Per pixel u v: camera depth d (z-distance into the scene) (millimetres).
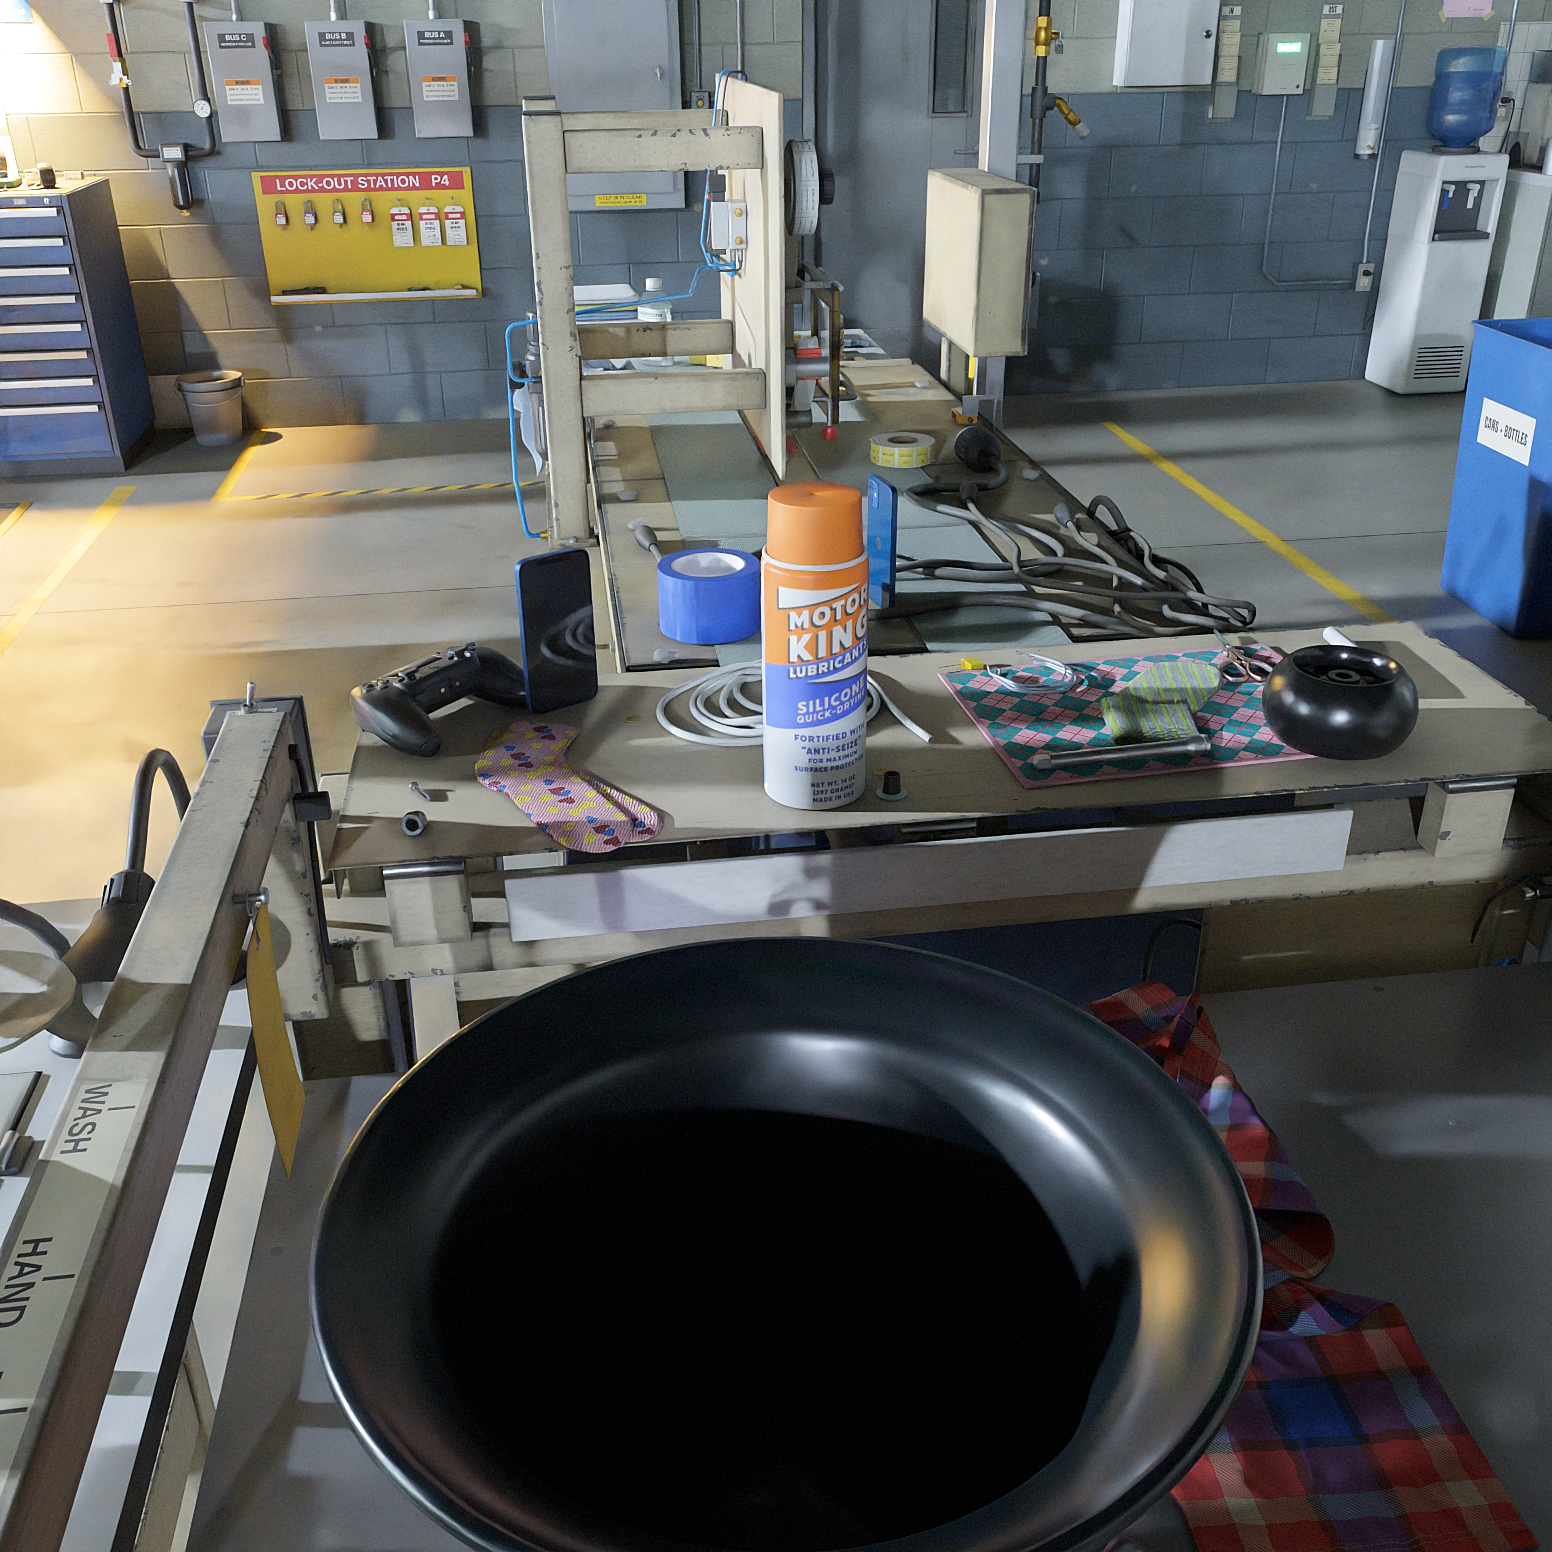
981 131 2918
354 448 6043
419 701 1320
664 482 2205
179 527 5137
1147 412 6427
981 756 1292
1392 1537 811
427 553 4860
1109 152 6331
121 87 5638
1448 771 1257
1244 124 6358
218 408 6027
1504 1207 1035
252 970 874
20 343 5469
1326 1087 1152
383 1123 619
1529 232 6235
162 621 4341
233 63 5619
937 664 1474
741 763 1285
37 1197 641
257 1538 821
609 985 711
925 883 1198
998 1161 677
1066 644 1516
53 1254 612
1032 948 1712
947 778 1256
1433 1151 1086
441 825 1193
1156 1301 555
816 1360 761
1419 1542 808
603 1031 698
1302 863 1242
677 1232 723
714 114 2216
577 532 2135
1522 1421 879
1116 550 1908
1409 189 6412
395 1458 473
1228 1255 552
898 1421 743
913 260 6566
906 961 722
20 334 5456
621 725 1356
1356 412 6386
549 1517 467
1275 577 4567
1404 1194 1048
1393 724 1247
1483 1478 843
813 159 1940
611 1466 717
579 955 1218
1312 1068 1172
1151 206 6455
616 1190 698
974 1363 708
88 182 5599
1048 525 2003
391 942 1188
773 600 1141
